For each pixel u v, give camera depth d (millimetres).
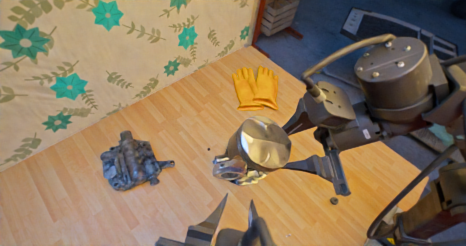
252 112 911
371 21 1680
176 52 849
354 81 2370
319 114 233
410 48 212
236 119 881
